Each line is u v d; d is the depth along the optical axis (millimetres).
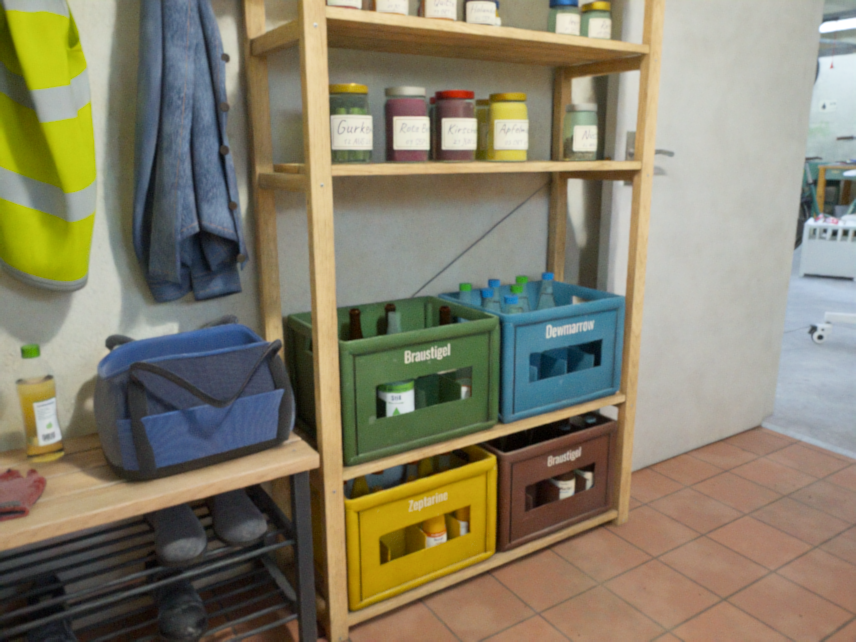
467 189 1819
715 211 2184
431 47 1521
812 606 1569
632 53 1625
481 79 1775
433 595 1614
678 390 2266
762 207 2320
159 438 1166
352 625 1512
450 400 1571
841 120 8006
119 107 1332
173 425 1174
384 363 1399
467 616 1540
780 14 2167
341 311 1640
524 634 1482
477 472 1591
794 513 1973
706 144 2095
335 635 1449
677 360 2230
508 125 1509
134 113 1349
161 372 1137
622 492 1892
